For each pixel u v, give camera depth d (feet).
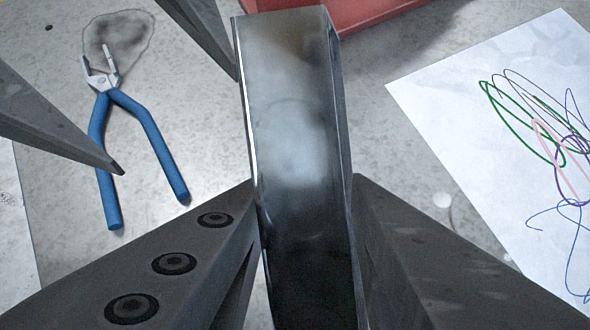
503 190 1.287
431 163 1.342
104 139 1.449
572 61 1.487
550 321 0.175
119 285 0.193
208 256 0.221
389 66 1.522
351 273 0.279
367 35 1.592
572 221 1.233
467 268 0.213
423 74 1.496
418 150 1.365
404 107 1.439
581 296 1.140
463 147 1.359
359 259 0.329
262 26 0.261
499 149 1.349
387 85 1.483
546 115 1.395
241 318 0.292
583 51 1.503
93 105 1.516
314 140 0.269
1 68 0.398
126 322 0.170
